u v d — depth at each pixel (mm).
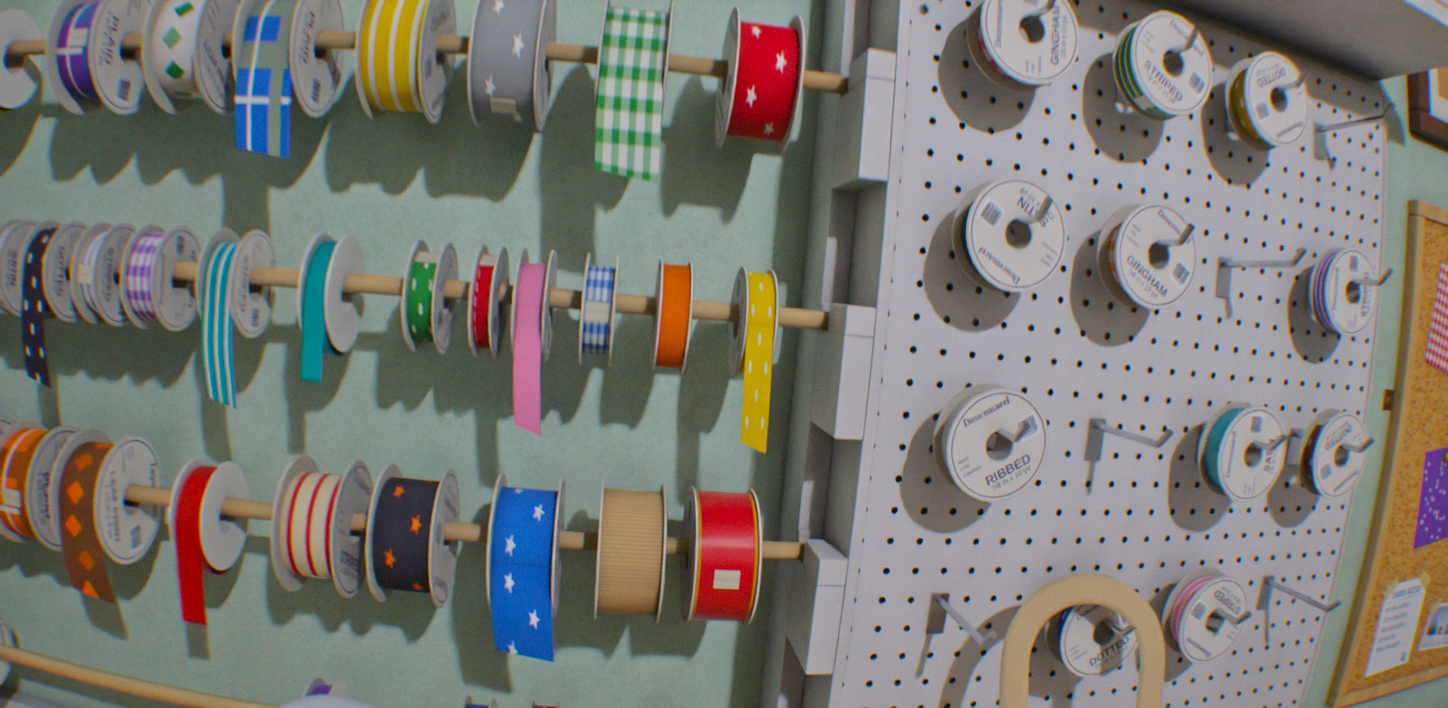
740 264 587
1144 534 643
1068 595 555
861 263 513
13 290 423
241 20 413
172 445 535
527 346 470
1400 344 695
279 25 424
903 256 588
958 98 583
